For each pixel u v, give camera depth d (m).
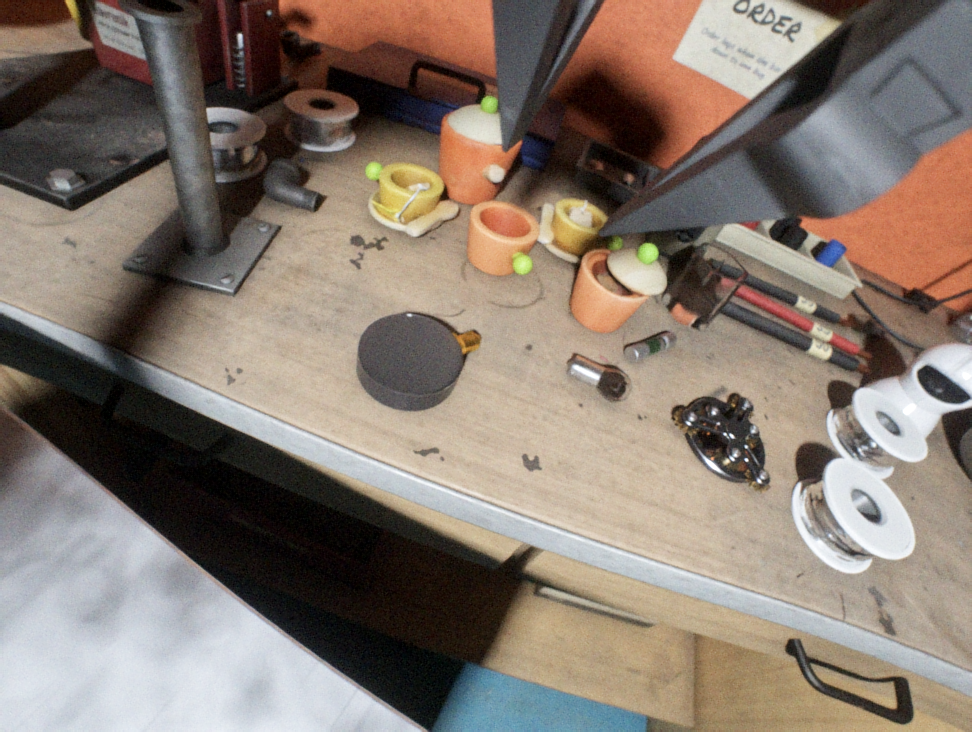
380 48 0.566
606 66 0.593
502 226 0.390
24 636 0.142
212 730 0.139
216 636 0.156
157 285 0.288
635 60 0.578
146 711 0.138
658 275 0.347
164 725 0.137
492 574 0.922
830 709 0.595
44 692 0.136
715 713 0.784
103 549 0.162
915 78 0.065
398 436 0.269
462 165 0.403
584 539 0.260
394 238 0.381
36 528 0.161
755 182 0.091
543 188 0.506
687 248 0.457
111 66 0.415
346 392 0.278
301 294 0.317
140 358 0.255
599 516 0.270
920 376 0.378
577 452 0.295
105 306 0.267
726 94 0.576
